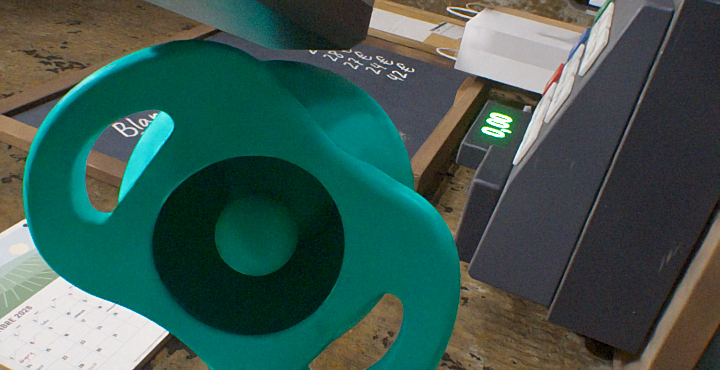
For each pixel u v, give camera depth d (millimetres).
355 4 82
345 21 81
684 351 645
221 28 90
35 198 80
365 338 796
